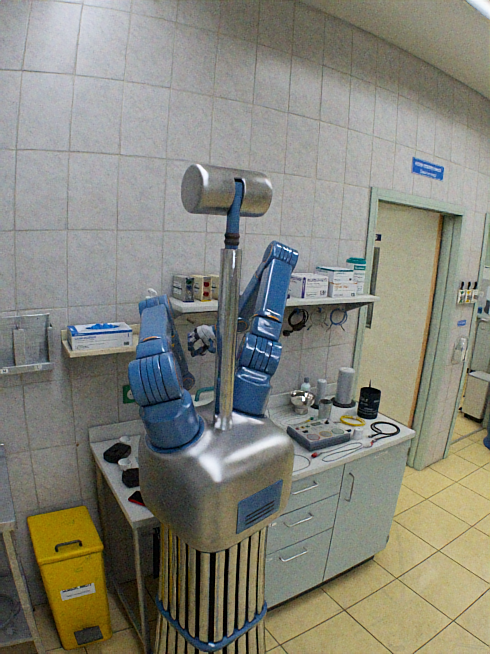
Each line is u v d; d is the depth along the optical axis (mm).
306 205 2168
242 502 1027
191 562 1118
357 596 2126
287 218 2126
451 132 2671
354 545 2146
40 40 1335
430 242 3125
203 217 1888
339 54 2046
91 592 1630
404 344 3426
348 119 2180
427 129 2532
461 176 2831
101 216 1652
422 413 3360
